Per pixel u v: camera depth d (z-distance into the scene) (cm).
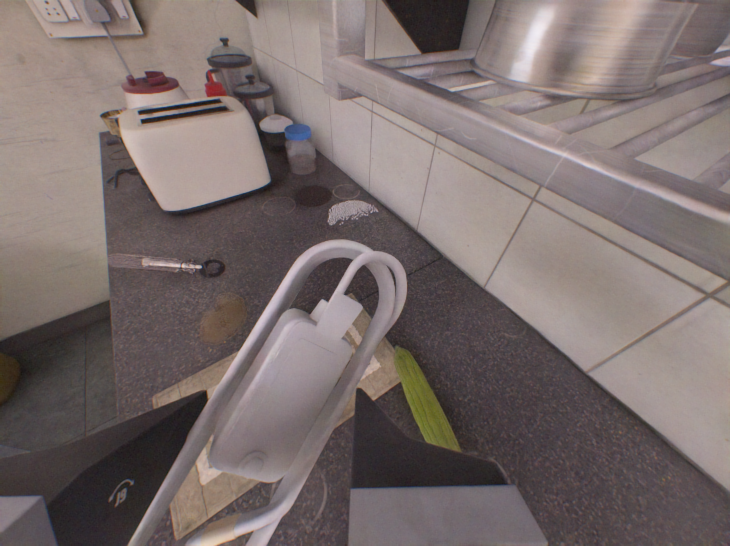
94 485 7.0
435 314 48.6
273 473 10.1
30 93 81.9
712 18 15.2
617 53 9.1
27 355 123.7
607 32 8.8
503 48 10.6
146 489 8.7
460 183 47.8
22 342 122.5
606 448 35.5
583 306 38.5
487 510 5.6
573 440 36.0
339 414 10.5
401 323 47.1
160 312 47.0
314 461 10.3
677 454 35.3
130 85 75.3
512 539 5.1
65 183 98.6
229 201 69.6
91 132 94.2
